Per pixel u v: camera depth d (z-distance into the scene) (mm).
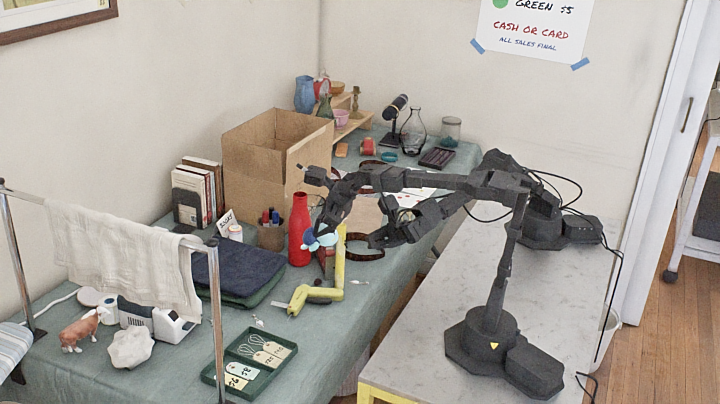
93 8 1698
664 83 2480
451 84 2819
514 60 2672
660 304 3154
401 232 1764
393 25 2816
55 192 1747
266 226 1970
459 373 1526
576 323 1716
